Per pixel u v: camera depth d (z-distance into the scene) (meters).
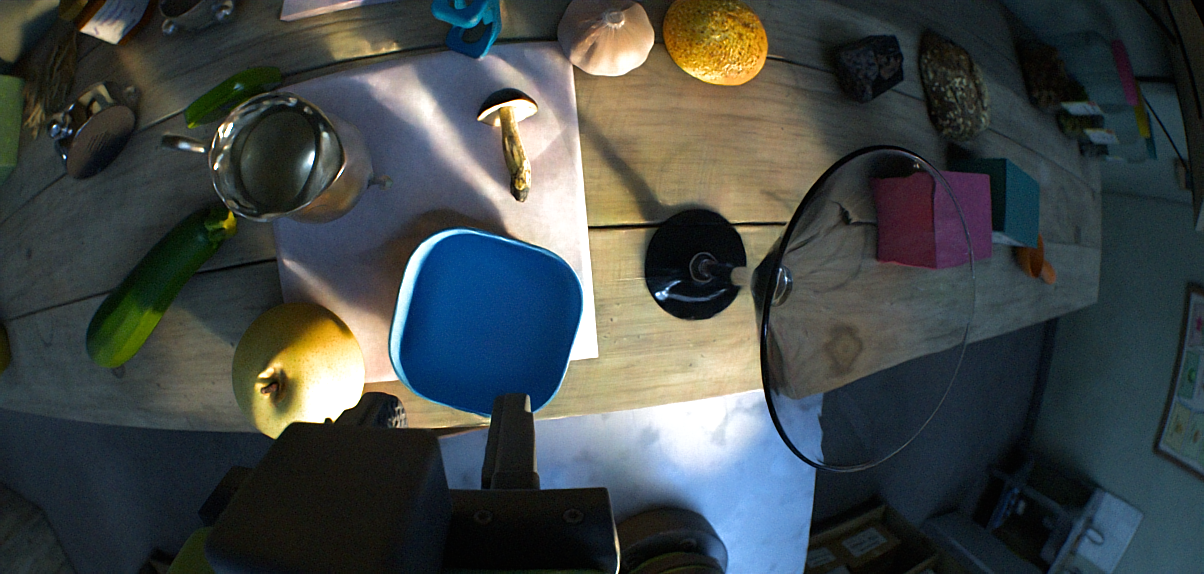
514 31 0.233
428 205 0.248
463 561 0.067
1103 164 0.696
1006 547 1.336
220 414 0.251
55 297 0.192
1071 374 1.473
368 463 0.059
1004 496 1.659
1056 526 1.162
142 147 0.196
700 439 0.469
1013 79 0.299
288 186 0.213
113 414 0.229
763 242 0.286
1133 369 0.907
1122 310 1.018
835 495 1.539
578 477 0.456
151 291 0.190
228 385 0.248
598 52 0.213
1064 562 1.160
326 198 0.184
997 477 1.920
